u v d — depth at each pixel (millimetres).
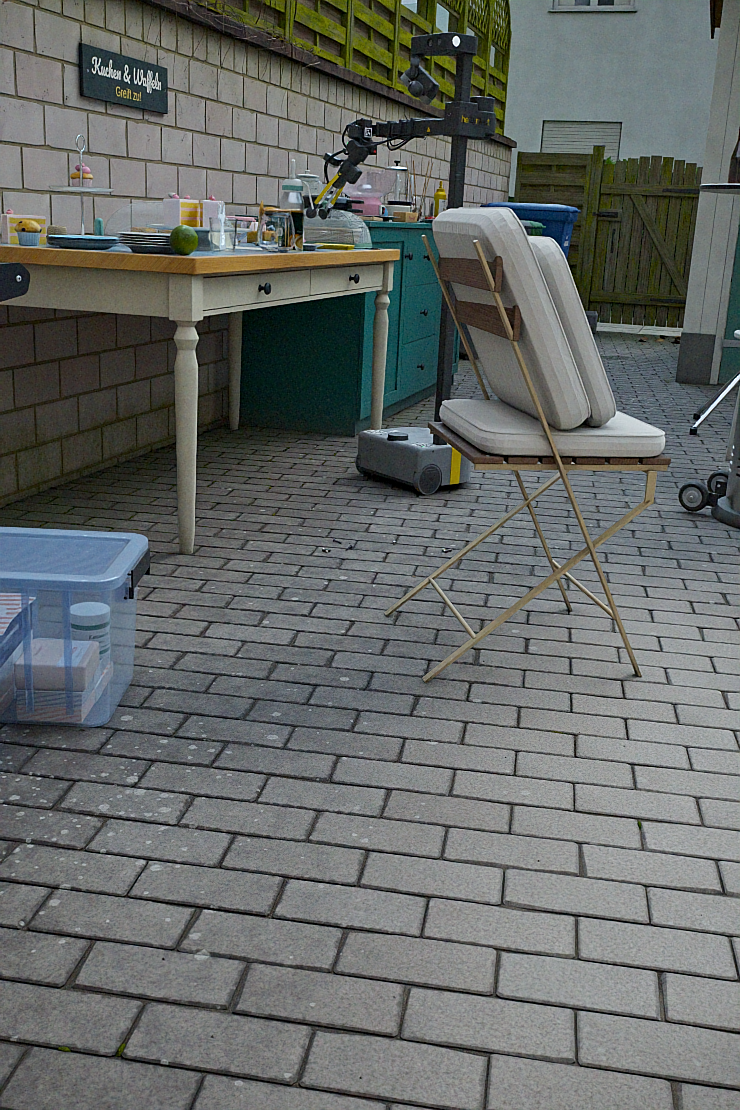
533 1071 1209
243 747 1911
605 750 1962
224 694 2118
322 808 1727
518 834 1682
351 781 1813
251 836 1646
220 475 3876
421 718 2055
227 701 2087
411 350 5284
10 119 3155
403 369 5193
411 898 1508
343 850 1614
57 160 3396
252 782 1795
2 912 1437
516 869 1587
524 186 10044
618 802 1787
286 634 2436
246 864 1568
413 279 5159
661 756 1950
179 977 1331
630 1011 1309
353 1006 1296
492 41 9199
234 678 2192
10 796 1718
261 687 2157
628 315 10043
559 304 2067
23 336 3345
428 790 1797
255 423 4797
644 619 2637
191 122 4179
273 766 1850
